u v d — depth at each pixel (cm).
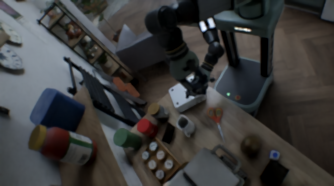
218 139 71.8
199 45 240.5
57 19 148.3
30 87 62.8
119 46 202.8
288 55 168.1
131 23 393.4
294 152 54.9
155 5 387.4
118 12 490.4
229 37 131.3
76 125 48.8
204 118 80.1
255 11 70.1
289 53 168.6
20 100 51.6
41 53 99.1
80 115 50.0
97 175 36.0
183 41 39.1
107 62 226.4
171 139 82.3
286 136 131.6
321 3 156.8
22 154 37.2
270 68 138.2
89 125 46.8
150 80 249.2
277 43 182.2
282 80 158.2
